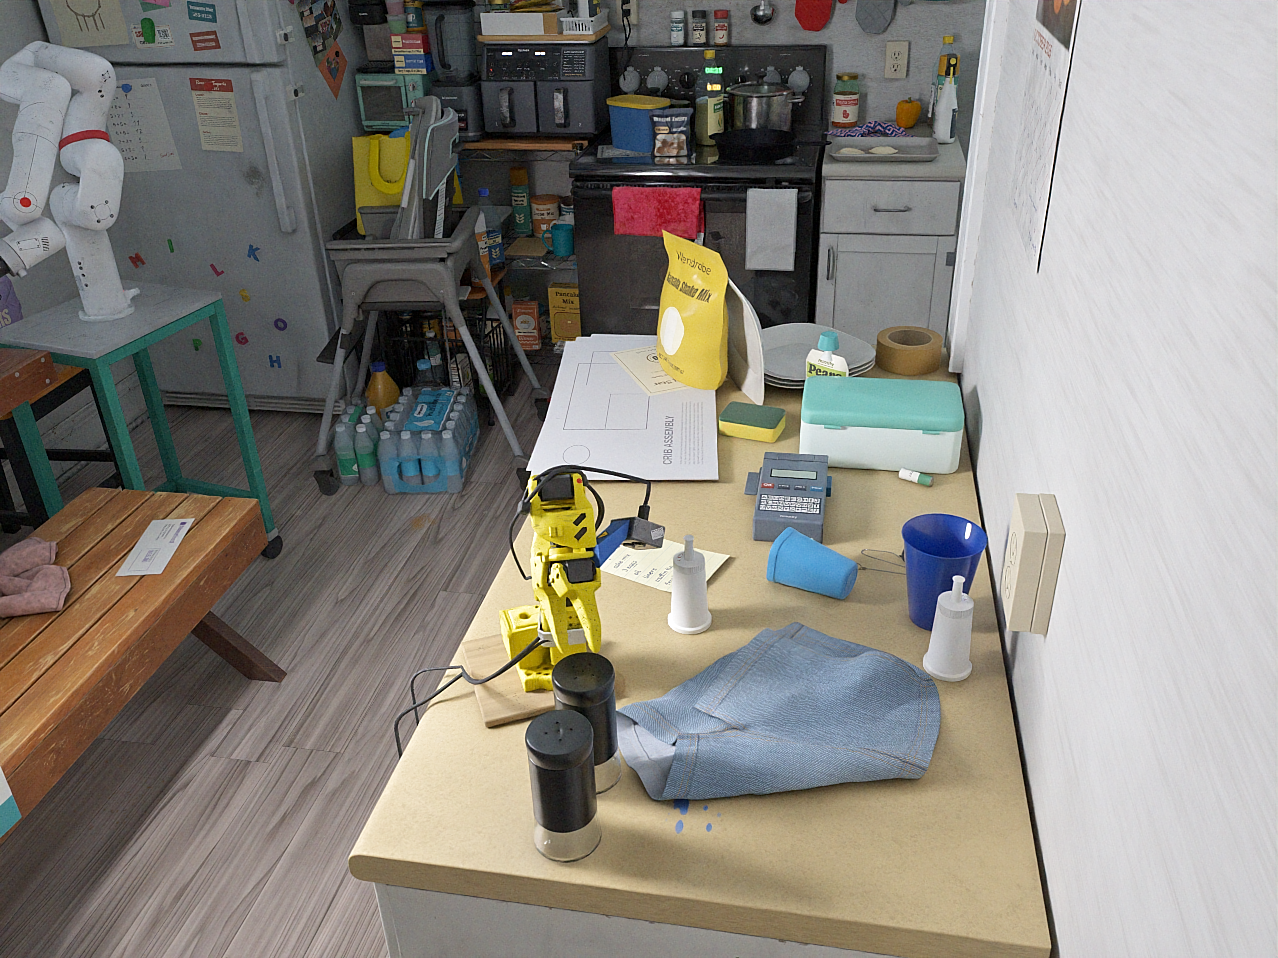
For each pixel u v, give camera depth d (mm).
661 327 1878
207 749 2451
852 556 1423
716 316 1770
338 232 3657
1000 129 1599
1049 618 1025
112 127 3458
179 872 2150
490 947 1047
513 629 1178
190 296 2734
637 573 1402
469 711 1183
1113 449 833
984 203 1730
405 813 1058
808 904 951
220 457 3691
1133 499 769
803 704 1158
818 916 941
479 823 1043
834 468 1630
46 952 2002
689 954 997
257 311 3687
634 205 3322
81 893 2115
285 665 2703
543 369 4257
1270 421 537
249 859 2172
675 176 3317
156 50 3309
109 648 2009
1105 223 907
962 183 3248
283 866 2154
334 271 3700
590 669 1031
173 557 2273
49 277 3494
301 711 2552
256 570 3079
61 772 1894
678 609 1282
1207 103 666
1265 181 565
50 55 2373
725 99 3569
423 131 2982
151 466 3649
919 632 1279
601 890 977
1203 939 585
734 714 1142
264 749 2444
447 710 1186
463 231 3179
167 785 2358
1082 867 849
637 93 3803
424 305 3201
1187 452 659
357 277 3118
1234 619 567
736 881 975
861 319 3495
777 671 1216
